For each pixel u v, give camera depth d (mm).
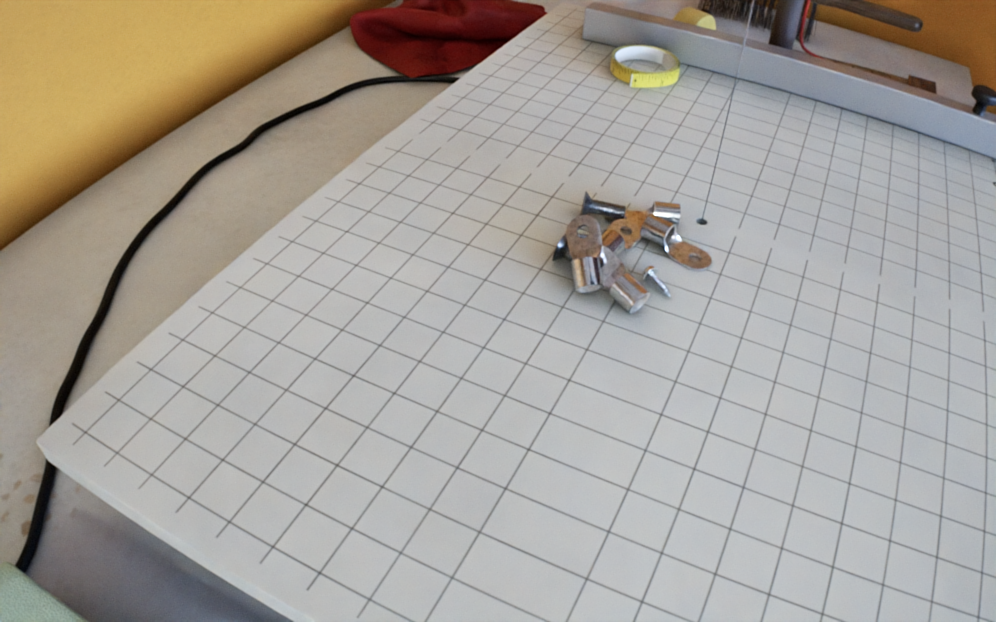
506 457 350
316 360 390
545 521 325
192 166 663
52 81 567
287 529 314
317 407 367
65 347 485
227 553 303
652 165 551
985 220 527
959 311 444
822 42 974
